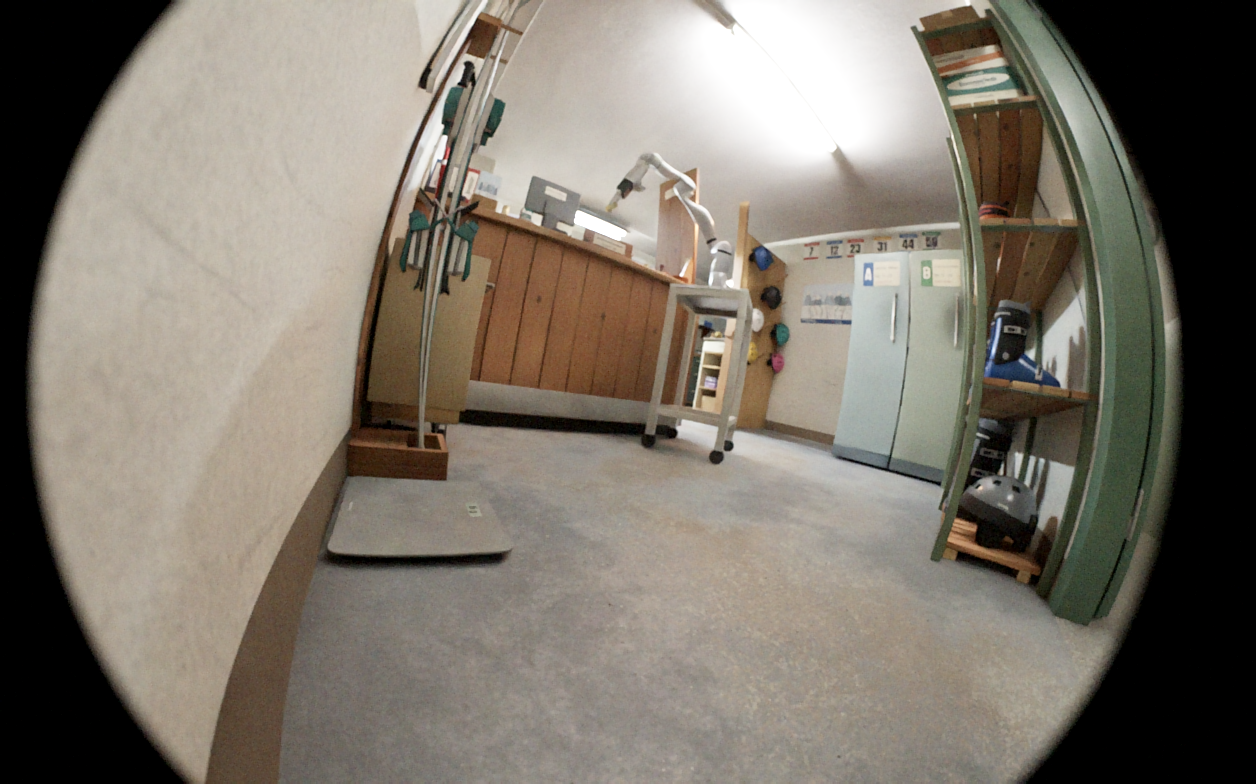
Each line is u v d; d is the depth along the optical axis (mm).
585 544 597
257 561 159
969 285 914
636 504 849
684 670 304
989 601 325
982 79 374
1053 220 299
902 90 1017
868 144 1588
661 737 208
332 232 295
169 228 56
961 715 133
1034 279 516
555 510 729
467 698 221
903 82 961
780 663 308
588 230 1570
